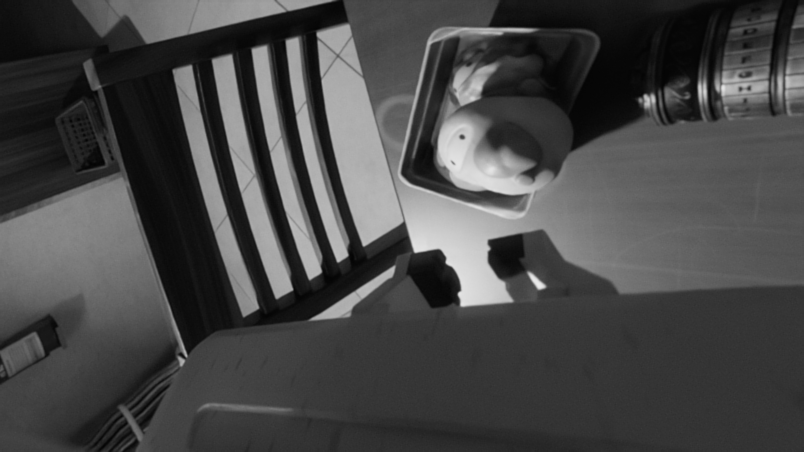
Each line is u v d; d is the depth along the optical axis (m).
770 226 0.232
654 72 0.204
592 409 0.079
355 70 1.170
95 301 2.320
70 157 2.057
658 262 0.265
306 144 1.390
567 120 0.215
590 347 0.088
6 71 1.969
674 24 0.208
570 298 0.101
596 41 0.215
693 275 0.257
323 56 1.232
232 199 0.541
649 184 0.255
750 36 0.187
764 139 0.224
